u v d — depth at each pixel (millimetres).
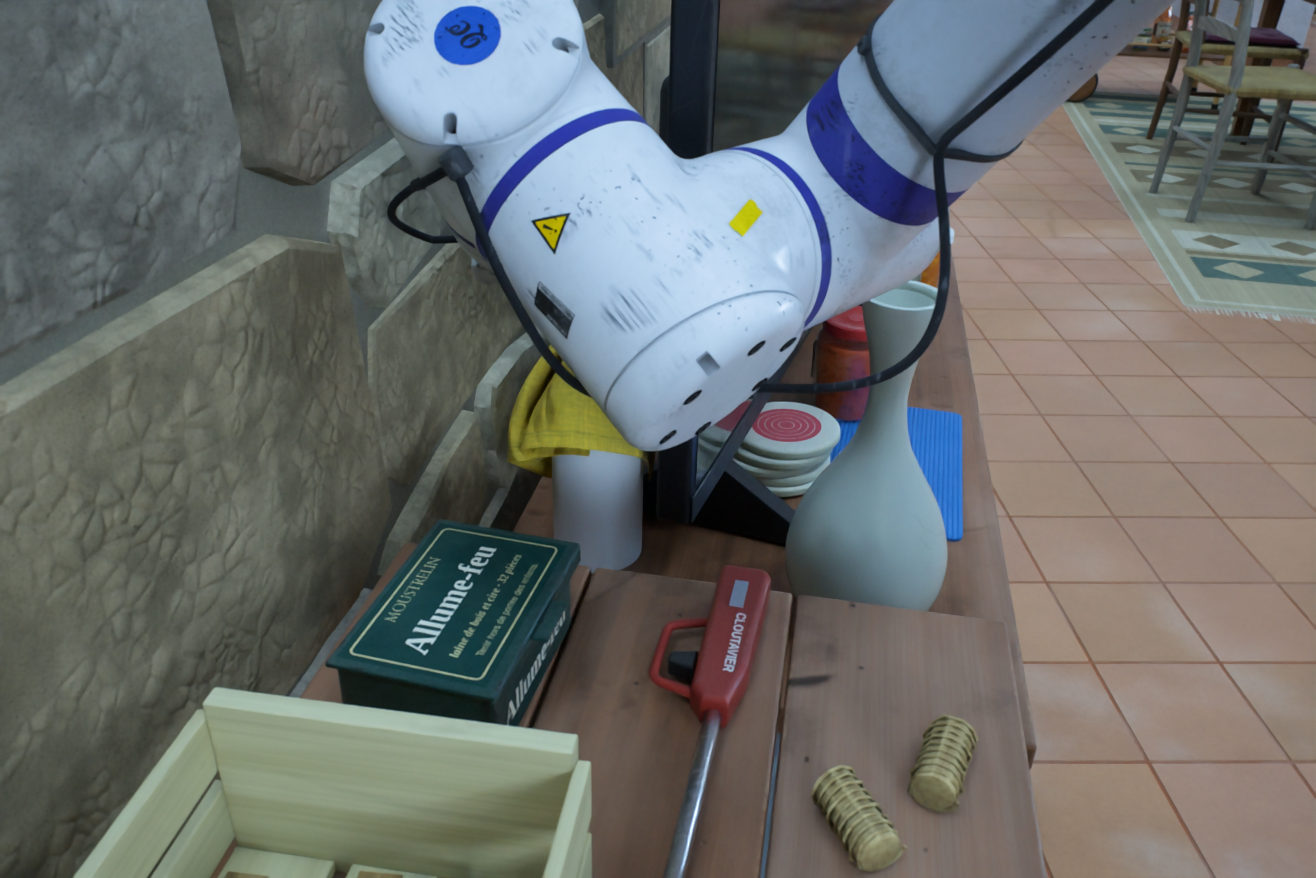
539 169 454
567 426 786
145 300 445
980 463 1045
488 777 413
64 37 364
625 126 468
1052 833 1343
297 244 545
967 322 2776
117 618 437
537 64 456
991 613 841
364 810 434
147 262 427
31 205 362
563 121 458
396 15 468
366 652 498
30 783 398
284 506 560
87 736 428
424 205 695
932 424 1107
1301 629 1708
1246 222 3574
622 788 500
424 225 697
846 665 578
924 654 588
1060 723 1512
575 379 494
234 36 471
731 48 687
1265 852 1325
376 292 641
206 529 490
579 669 571
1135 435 2261
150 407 440
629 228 442
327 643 652
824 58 958
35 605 389
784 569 886
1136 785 1415
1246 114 4122
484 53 459
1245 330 2772
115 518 426
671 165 468
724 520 922
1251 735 1500
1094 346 2661
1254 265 3202
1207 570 1842
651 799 495
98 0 381
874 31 475
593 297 443
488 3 466
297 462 569
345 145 575
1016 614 1724
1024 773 514
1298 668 1626
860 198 498
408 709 496
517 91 454
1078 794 1399
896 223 507
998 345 2653
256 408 519
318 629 613
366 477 656
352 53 570
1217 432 2281
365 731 411
